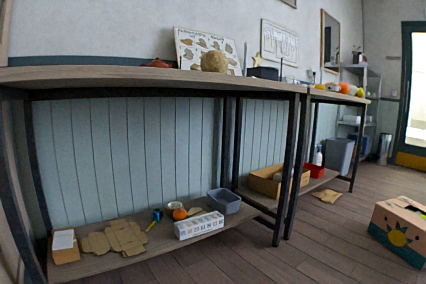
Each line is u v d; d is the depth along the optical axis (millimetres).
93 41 903
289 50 1766
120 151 1101
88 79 473
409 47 2366
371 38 2820
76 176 977
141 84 795
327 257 1053
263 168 1852
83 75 437
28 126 748
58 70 399
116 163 1099
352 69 2520
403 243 951
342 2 2331
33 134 768
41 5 704
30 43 724
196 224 1010
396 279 796
